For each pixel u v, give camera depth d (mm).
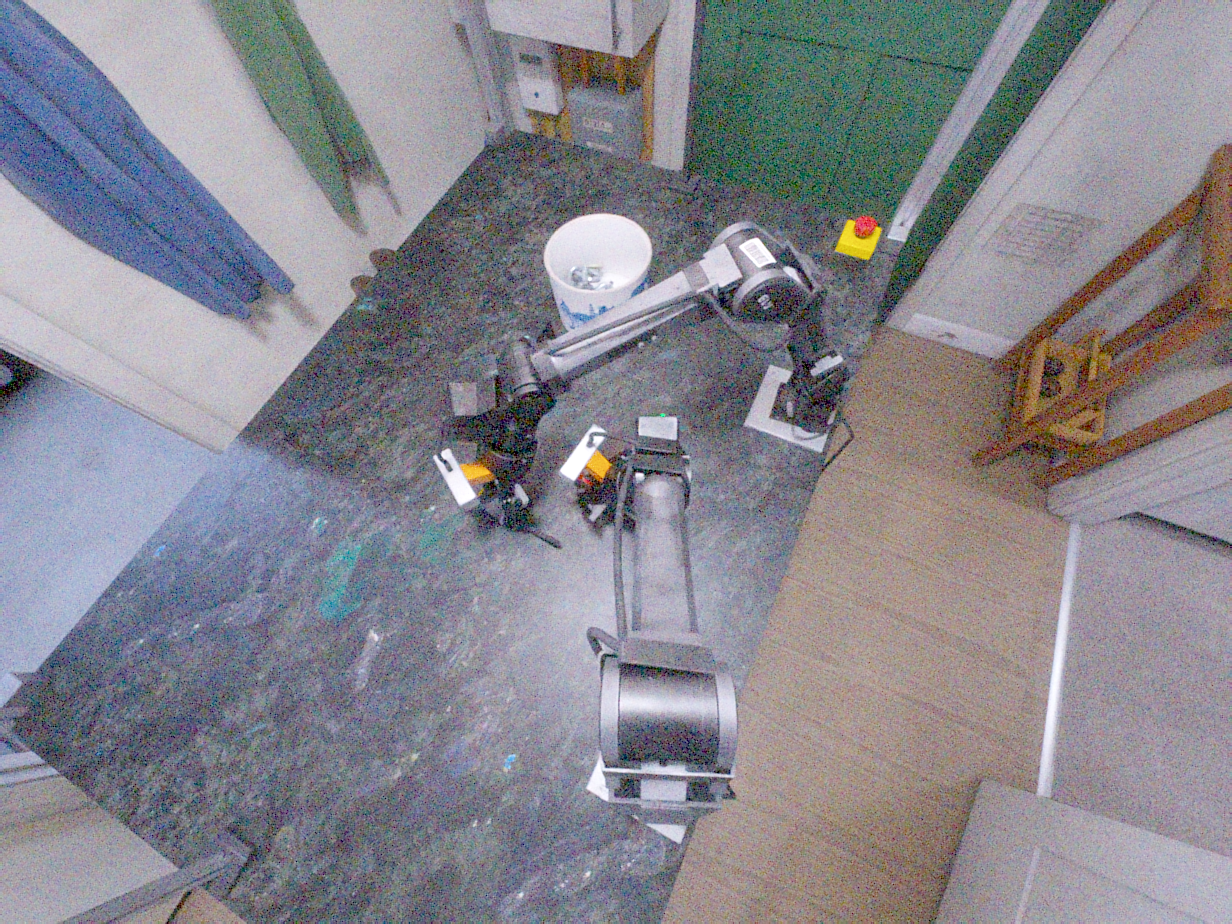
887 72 1240
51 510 1795
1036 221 1368
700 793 323
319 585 757
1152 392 1362
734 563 732
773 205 1024
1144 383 1404
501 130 1137
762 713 1394
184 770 666
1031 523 1562
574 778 634
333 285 1396
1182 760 1292
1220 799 1254
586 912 579
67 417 1959
